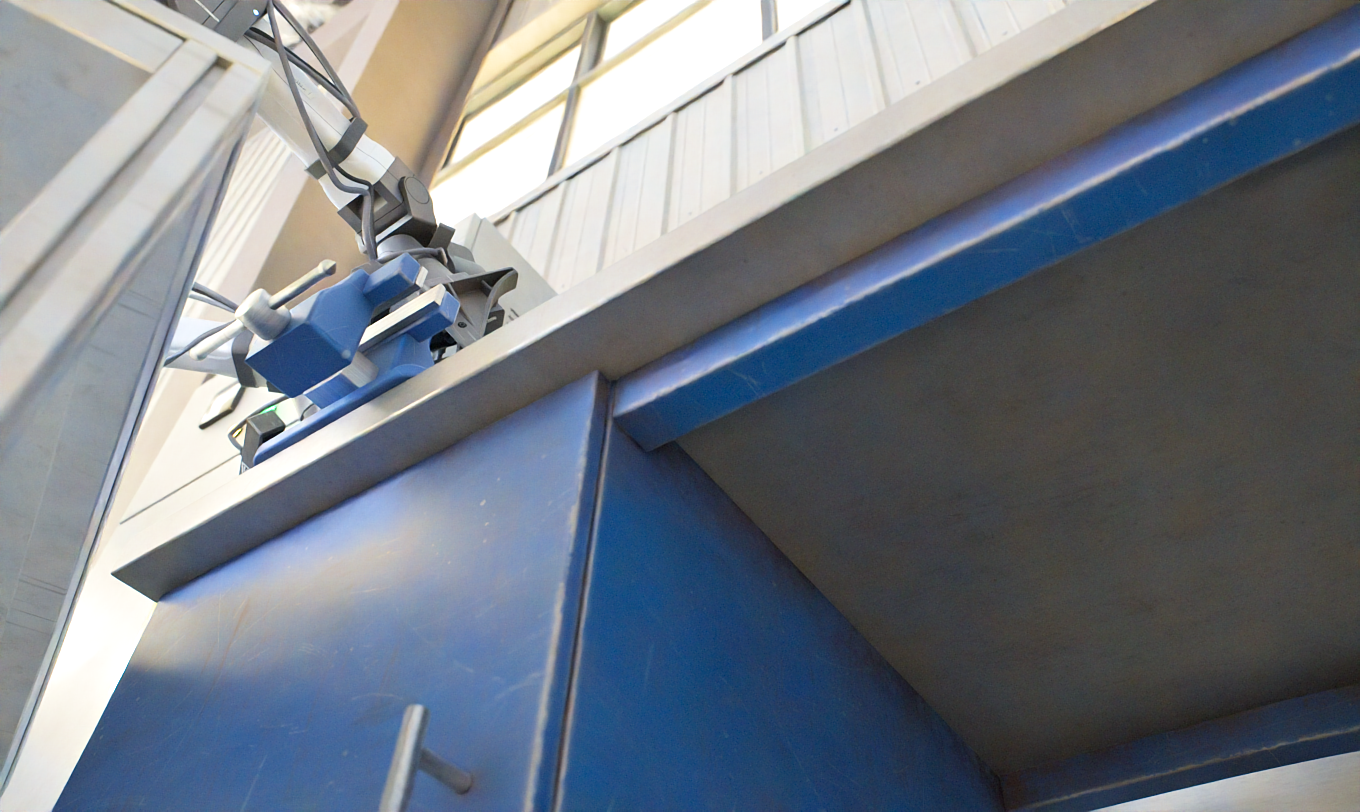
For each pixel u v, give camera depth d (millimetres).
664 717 567
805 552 800
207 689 707
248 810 581
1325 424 684
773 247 608
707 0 4242
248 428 1052
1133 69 524
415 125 4646
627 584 590
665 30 4336
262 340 789
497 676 526
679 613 627
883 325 593
